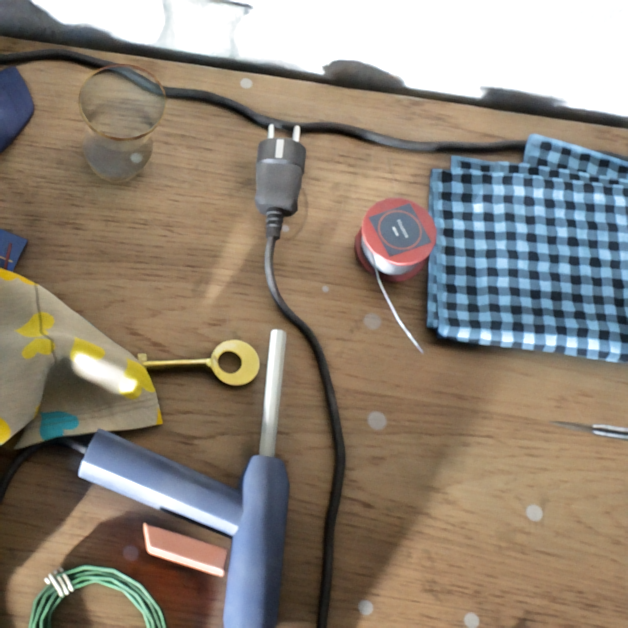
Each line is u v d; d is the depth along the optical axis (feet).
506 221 3.793
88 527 3.413
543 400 3.592
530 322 3.641
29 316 3.608
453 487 3.482
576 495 3.481
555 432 3.554
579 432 3.556
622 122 4.000
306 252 3.766
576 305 3.680
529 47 3.786
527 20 3.694
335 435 3.516
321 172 3.878
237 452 3.508
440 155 3.913
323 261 3.755
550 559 3.407
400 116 3.968
